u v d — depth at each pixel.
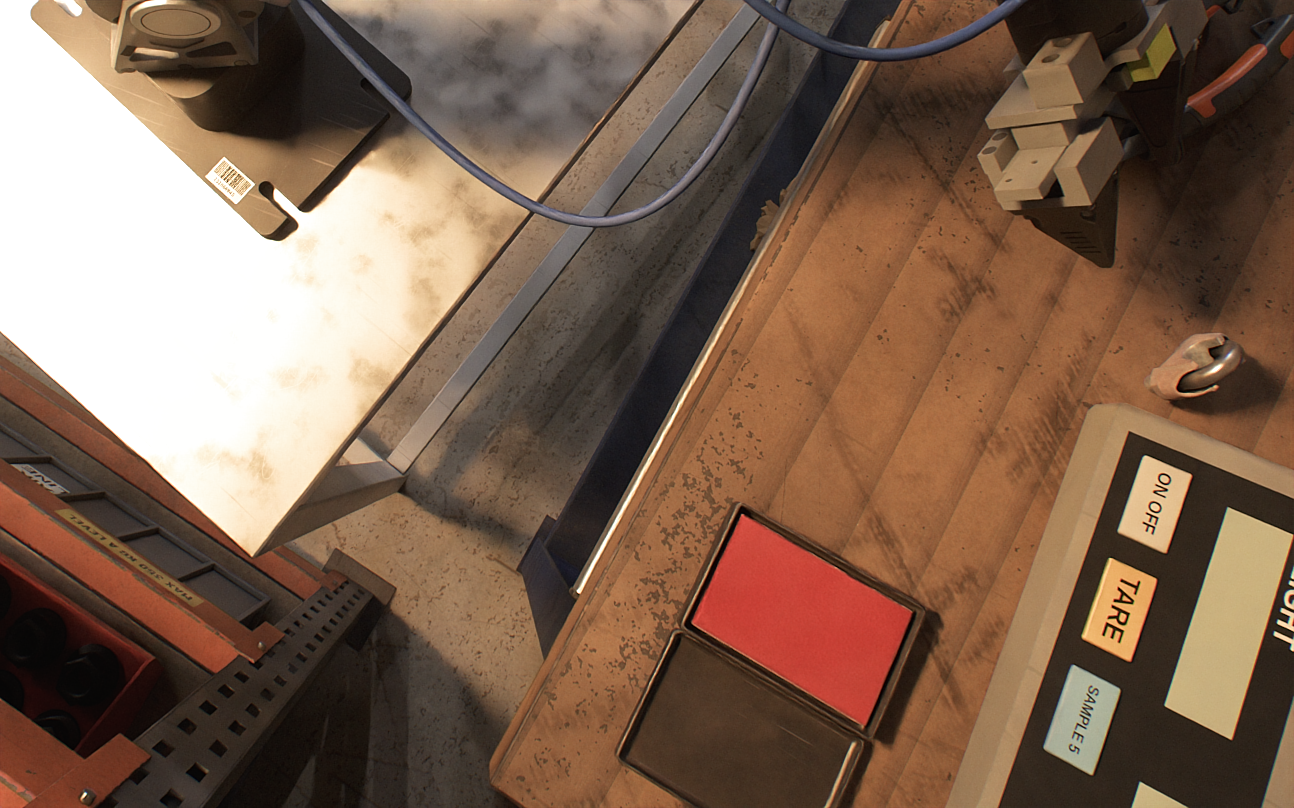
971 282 0.608
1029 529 0.574
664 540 0.574
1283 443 0.585
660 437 0.679
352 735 1.387
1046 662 0.519
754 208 1.377
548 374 1.502
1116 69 0.491
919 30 0.647
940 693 0.554
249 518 0.579
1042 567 0.548
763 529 0.562
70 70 0.645
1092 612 0.518
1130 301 0.605
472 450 1.477
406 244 0.617
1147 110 0.557
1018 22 0.490
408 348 0.602
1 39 0.651
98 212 0.623
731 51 1.479
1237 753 0.484
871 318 0.603
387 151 0.631
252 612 1.182
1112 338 0.600
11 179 0.628
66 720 0.854
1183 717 0.495
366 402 0.594
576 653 0.560
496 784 0.545
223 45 0.549
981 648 0.560
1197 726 0.492
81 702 0.837
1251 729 0.486
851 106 0.645
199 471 0.586
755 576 0.556
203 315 0.607
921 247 0.613
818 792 0.540
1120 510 0.533
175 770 0.600
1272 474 0.521
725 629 0.550
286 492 0.583
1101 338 0.600
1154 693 0.501
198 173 0.618
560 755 0.548
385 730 1.389
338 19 0.642
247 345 0.603
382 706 1.396
